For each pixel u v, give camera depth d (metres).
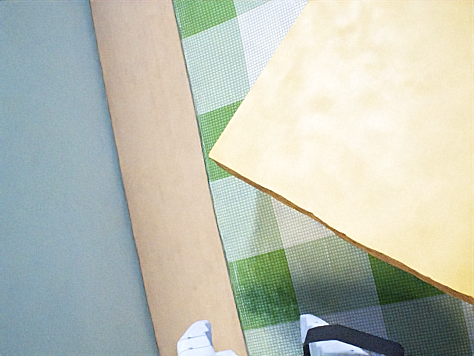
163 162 0.317
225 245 0.298
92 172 0.312
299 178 0.220
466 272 0.193
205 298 0.306
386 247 0.204
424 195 0.206
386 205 0.208
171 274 0.315
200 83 0.304
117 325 0.300
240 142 0.232
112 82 0.332
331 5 0.242
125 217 0.328
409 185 0.209
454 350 0.247
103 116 0.332
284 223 0.283
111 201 0.320
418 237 0.202
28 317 0.249
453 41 0.222
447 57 0.221
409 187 0.208
